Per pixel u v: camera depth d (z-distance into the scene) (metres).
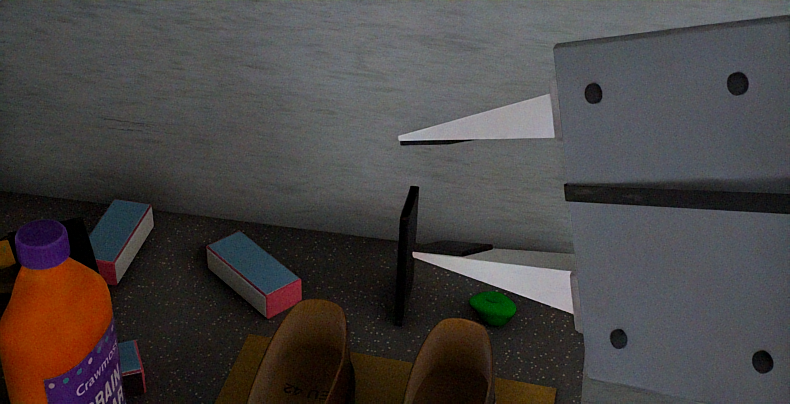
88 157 1.200
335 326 0.996
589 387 1.252
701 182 0.335
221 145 1.164
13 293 0.798
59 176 1.220
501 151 1.112
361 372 1.033
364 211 1.178
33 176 1.226
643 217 0.355
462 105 1.092
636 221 0.357
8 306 0.801
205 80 1.126
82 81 1.151
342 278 1.139
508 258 0.448
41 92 1.166
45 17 1.118
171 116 1.155
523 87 1.071
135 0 1.091
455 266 0.465
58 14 1.114
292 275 1.097
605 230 0.368
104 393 0.854
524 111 0.415
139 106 1.155
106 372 0.851
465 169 1.130
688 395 0.352
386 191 1.160
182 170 1.189
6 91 1.173
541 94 1.072
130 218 1.161
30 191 1.237
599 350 0.379
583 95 0.367
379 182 1.155
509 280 0.438
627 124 0.354
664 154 0.344
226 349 1.056
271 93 1.121
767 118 0.314
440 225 1.171
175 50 1.113
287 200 1.186
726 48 0.321
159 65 1.125
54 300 0.792
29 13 1.119
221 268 1.121
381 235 1.190
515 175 1.124
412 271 1.112
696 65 0.330
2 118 1.192
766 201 0.310
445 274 1.148
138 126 1.168
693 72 0.331
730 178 0.326
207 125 1.154
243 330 1.077
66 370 0.805
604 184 0.366
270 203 1.192
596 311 0.377
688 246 0.342
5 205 1.221
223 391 1.011
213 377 1.028
